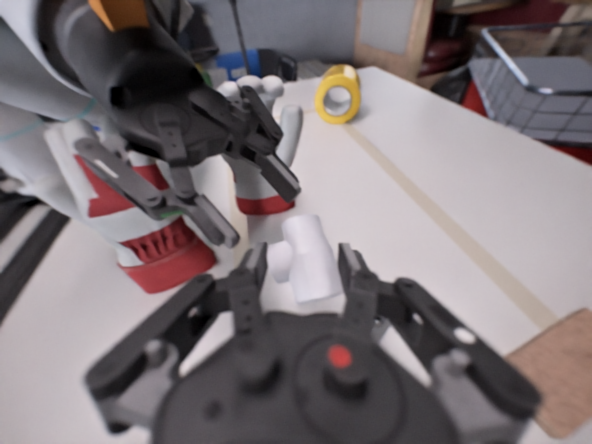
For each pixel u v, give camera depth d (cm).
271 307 30.9
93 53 13.5
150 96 15.5
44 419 25.1
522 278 29.9
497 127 56.0
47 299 35.9
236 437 5.3
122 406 6.6
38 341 31.3
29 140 47.5
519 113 100.6
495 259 32.1
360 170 50.1
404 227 37.9
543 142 85.8
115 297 34.7
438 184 44.2
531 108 102.5
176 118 14.6
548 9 223.5
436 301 9.6
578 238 33.0
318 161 54.4
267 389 6.1
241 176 36.8
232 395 6.2
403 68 216.7
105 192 22.5
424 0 178.3
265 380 6.0
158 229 26.4
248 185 38.2
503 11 259.6
